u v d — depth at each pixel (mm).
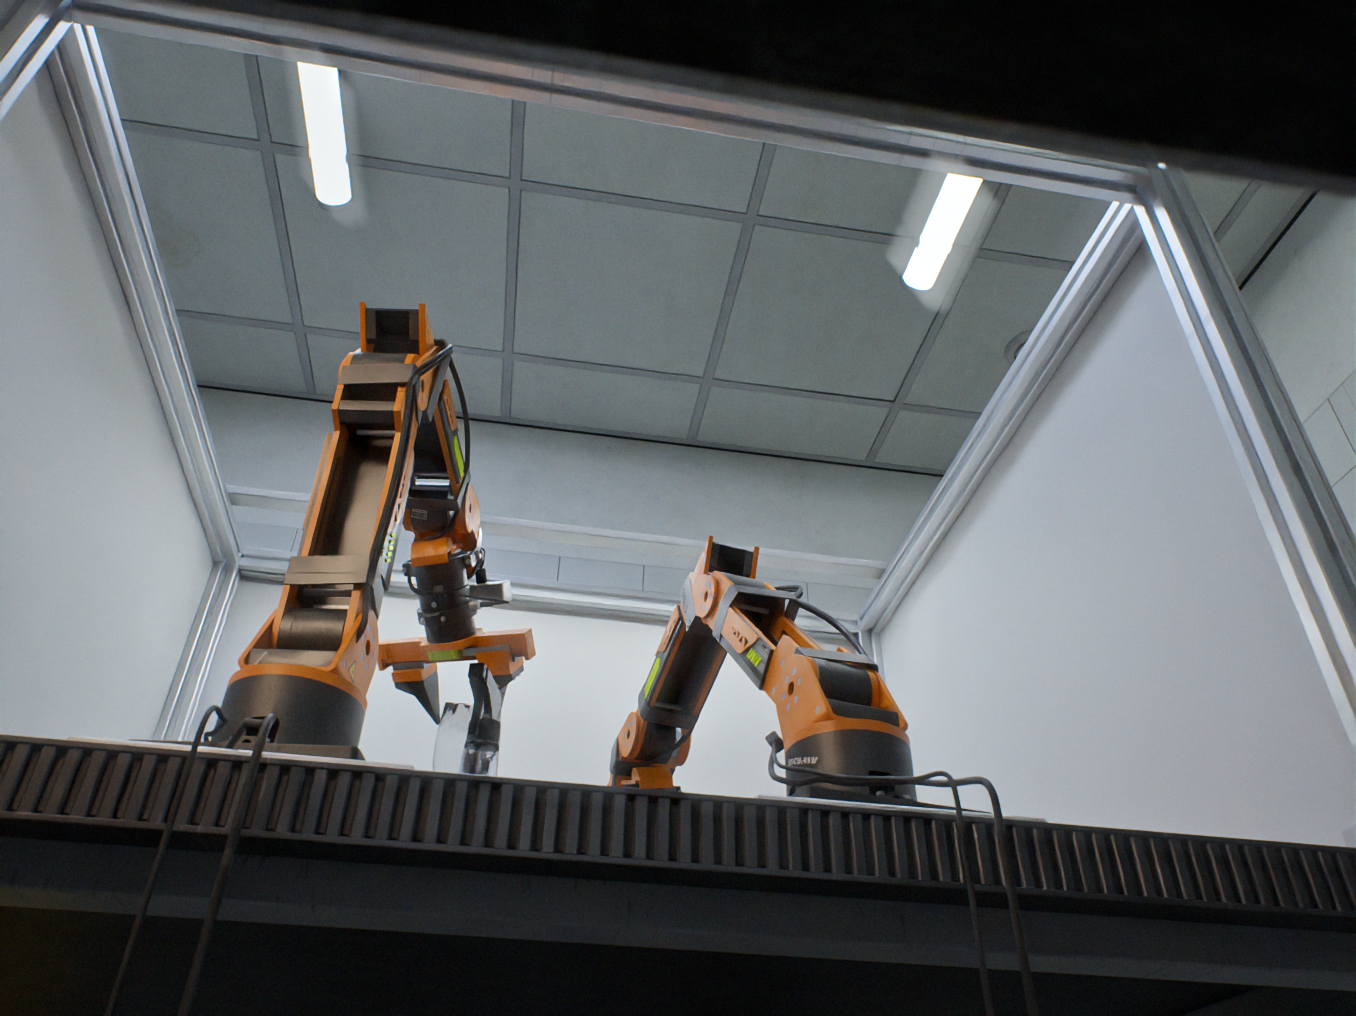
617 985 848
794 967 788
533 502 3099
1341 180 134
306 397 3174
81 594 1271
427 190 2560
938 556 1698
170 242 2703
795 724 781
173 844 532
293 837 524
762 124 1095
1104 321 1264
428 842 535
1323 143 139
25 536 1116
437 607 1119
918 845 582
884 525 3273
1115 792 1122
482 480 3117
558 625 1870
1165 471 1102
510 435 3240
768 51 129
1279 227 2605
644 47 125
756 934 576
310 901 545
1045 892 578
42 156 1059
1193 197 1115
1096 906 592
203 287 2826
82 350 1198
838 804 634
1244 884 604
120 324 1292
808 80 126
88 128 1112
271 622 739
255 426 3097
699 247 2687
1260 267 2706
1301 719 868
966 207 2496
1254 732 922
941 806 679
